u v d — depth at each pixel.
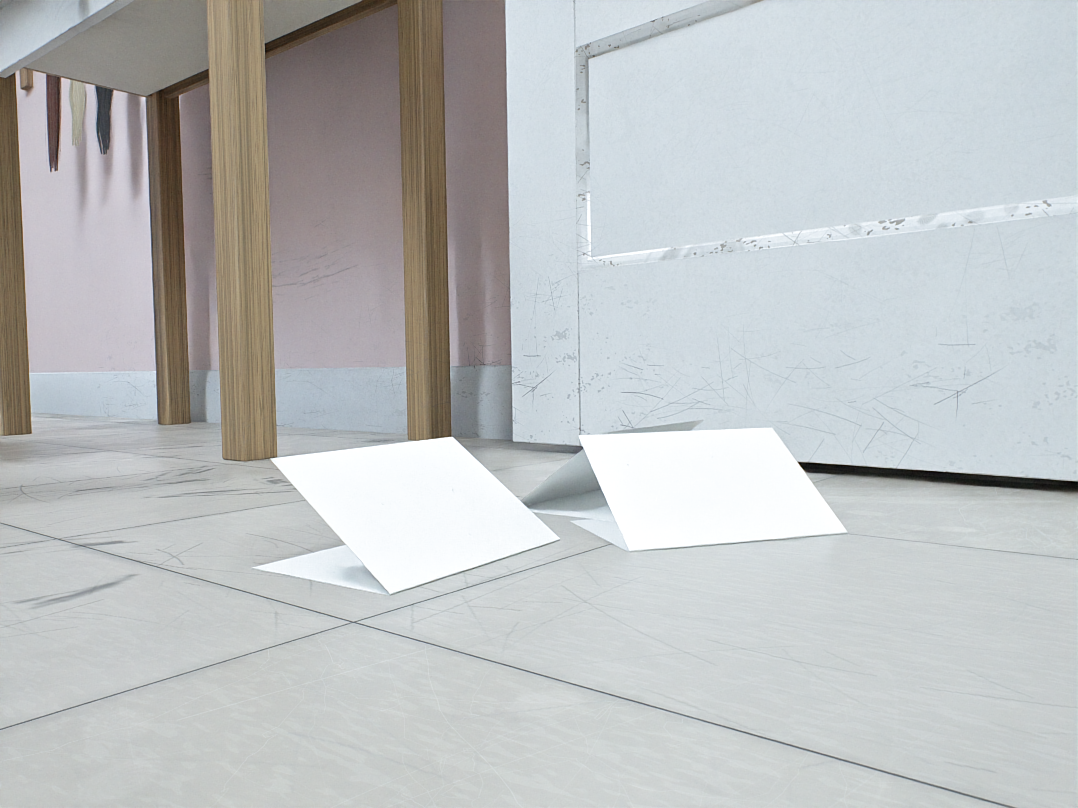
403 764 0.233
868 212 0.777
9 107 1.485
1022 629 0.340
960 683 0.284
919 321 0.743
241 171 0.996
